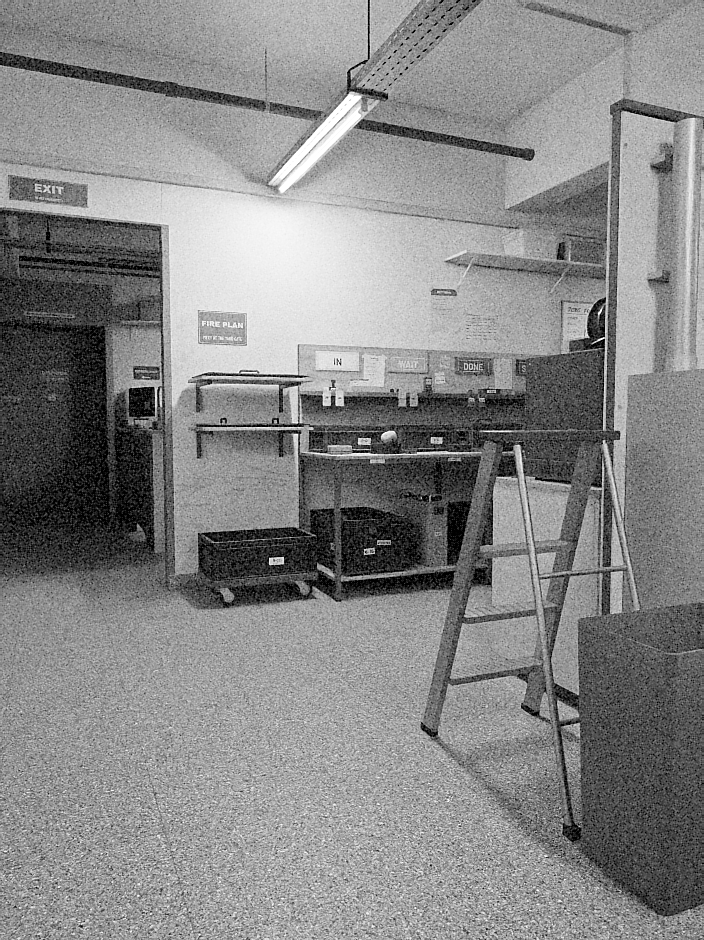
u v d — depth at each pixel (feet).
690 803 4.688
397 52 8.983
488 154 16.326
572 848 5.469
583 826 5.367
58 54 12.683
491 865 5.260
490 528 14.316
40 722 7.794
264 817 5.906
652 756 4.693
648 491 7.096
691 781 4.673
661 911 4.710
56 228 25.019
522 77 14.278
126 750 7.122
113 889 4.994
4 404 25.310
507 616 7.135
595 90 13.767
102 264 25.396
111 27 12.458
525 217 16.831
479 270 16.416
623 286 7.228
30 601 13.120
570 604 8.118
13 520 24.049
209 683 8.959
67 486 26.303
